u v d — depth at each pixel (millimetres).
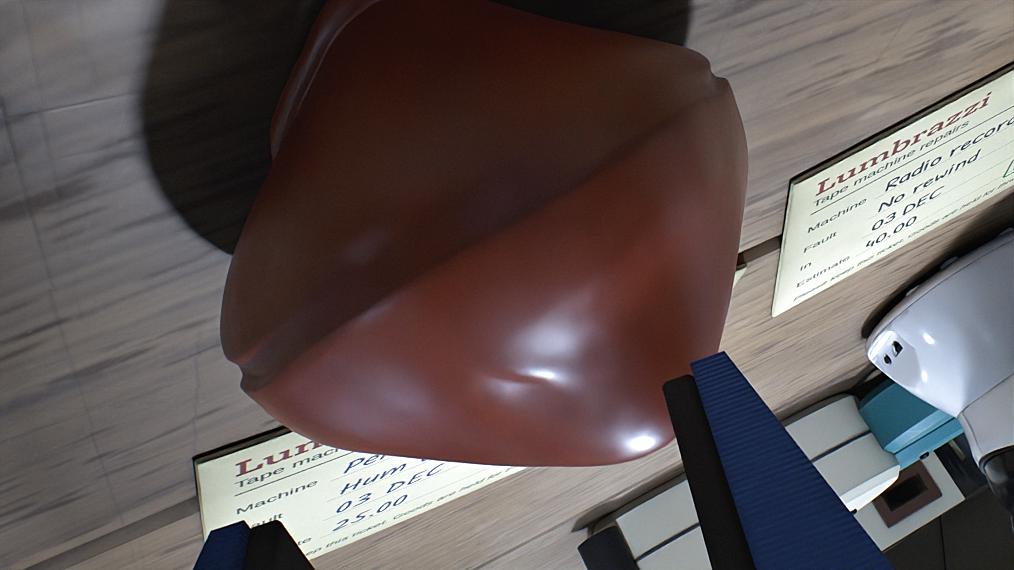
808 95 154
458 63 80
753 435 53
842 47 147
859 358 351
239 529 57
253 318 84
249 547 57
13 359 105
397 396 81
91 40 78
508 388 80
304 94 91
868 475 366
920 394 306
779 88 147
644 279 82
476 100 77
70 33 76
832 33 141
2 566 143
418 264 74
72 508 140
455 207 74
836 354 325
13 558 143
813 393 362
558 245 76
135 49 81
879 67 159
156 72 84
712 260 90
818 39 141
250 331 85
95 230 96
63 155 86
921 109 184
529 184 75
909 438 366
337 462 174
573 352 80
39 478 128
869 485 365
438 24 83
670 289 84
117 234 98
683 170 84
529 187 75
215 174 99
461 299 75
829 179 185
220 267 112
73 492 136
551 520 307
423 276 74
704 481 52
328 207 78
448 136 76
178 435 139
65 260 97
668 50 94
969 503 1941
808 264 223
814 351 304
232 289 89
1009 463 283
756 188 174
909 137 189
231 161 98
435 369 78
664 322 84
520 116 77
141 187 94
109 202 94
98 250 98
